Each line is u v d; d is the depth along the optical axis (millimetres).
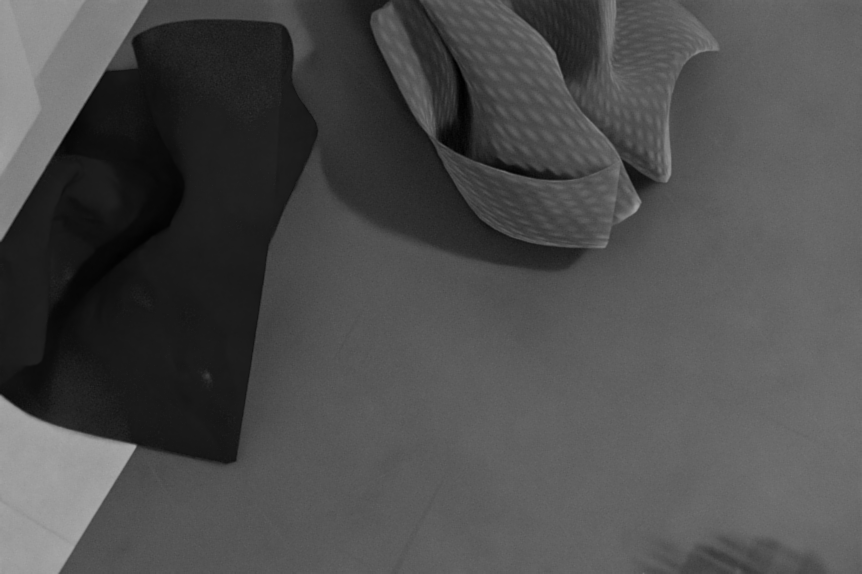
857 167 911
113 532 846
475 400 871
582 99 852
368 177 895
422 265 885
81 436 855
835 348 887
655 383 878
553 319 883
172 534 847
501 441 867
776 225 901
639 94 856
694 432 873
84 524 845
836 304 893
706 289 891
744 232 899
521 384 874
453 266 886
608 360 879
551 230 860
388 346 875
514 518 858
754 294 892
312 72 906
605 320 884
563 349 879
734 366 882
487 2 859
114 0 267
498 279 886
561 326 882
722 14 927
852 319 891
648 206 899
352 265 883
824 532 865
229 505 852
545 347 879
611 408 874
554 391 874
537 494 862
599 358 879
